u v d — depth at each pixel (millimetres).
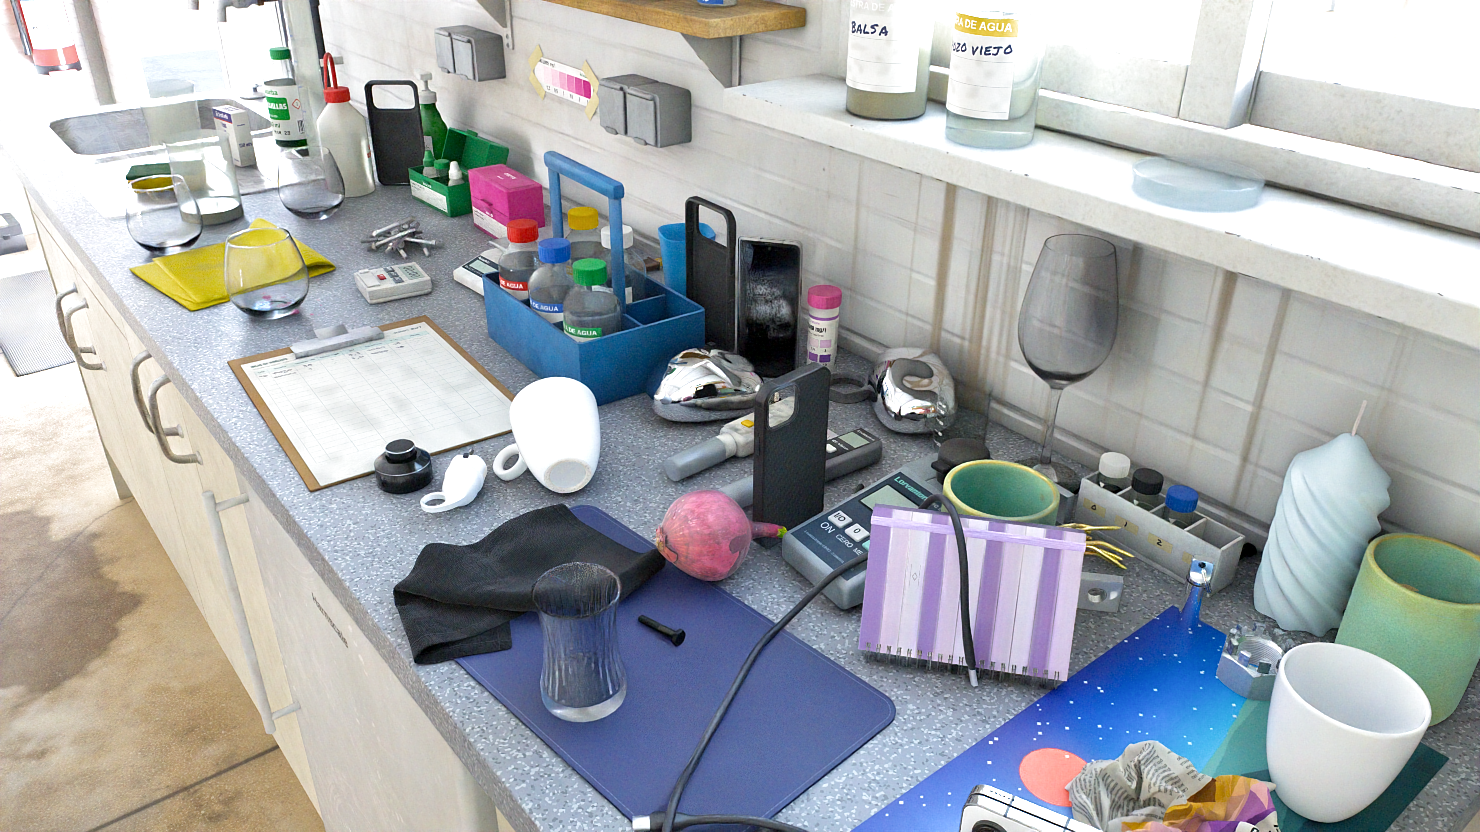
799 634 816
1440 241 706
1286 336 842
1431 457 784
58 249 2079
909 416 1057
